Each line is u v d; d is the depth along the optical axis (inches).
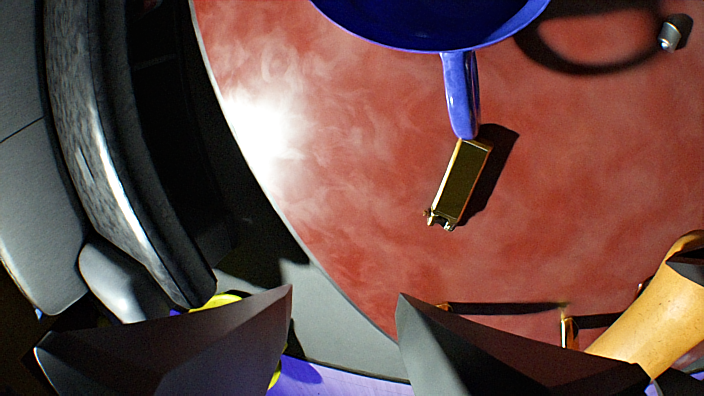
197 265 33.40
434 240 10.72
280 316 3.41
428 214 10.03
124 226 28.83
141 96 40.62
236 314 2.54
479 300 11.30
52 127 28.10
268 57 9.51
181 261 31.43
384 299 13.06
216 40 9.79
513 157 8.35
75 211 33.44
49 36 20.66
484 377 2.02
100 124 23.03
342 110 9.60
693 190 5.83
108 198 27.63
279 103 10.25
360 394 63.45
